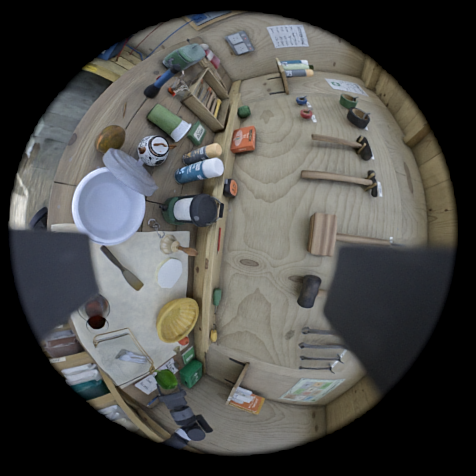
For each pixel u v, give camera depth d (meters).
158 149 0.252
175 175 0.387
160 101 0.218
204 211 0.323
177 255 0.461
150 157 0.251
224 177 0.403
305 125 0.335
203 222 0.323
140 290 0.306
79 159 0.097
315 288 0.276
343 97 0.166
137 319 0.277
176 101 0.270
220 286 0.496
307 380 0.251
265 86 0.420
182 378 0.394
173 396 0.134
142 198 0.204
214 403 0.278
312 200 0.346
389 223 0.197
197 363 0.515
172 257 0.437
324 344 0.269
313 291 0.277
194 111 0.355
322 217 0.274
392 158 0.154
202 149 0.352
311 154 0.338
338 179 0.275
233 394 0.249
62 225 0.092
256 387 0.371
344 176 0.260
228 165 0.447
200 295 0.539
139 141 0.231
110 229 0.194
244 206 0.459
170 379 0.188
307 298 0.283
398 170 0.147
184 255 0.497
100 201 0.162
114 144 0.136
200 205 0.302
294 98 0.337
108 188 0.174
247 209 0.453
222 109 0.483
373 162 0.212
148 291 0.335
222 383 0.478
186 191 0.462
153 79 0.136
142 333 0.281
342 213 0.296
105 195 0.171
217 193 0.405
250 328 0.422
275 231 0.403
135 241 0.294
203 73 0.232
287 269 0.378
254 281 0.429
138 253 0.305
